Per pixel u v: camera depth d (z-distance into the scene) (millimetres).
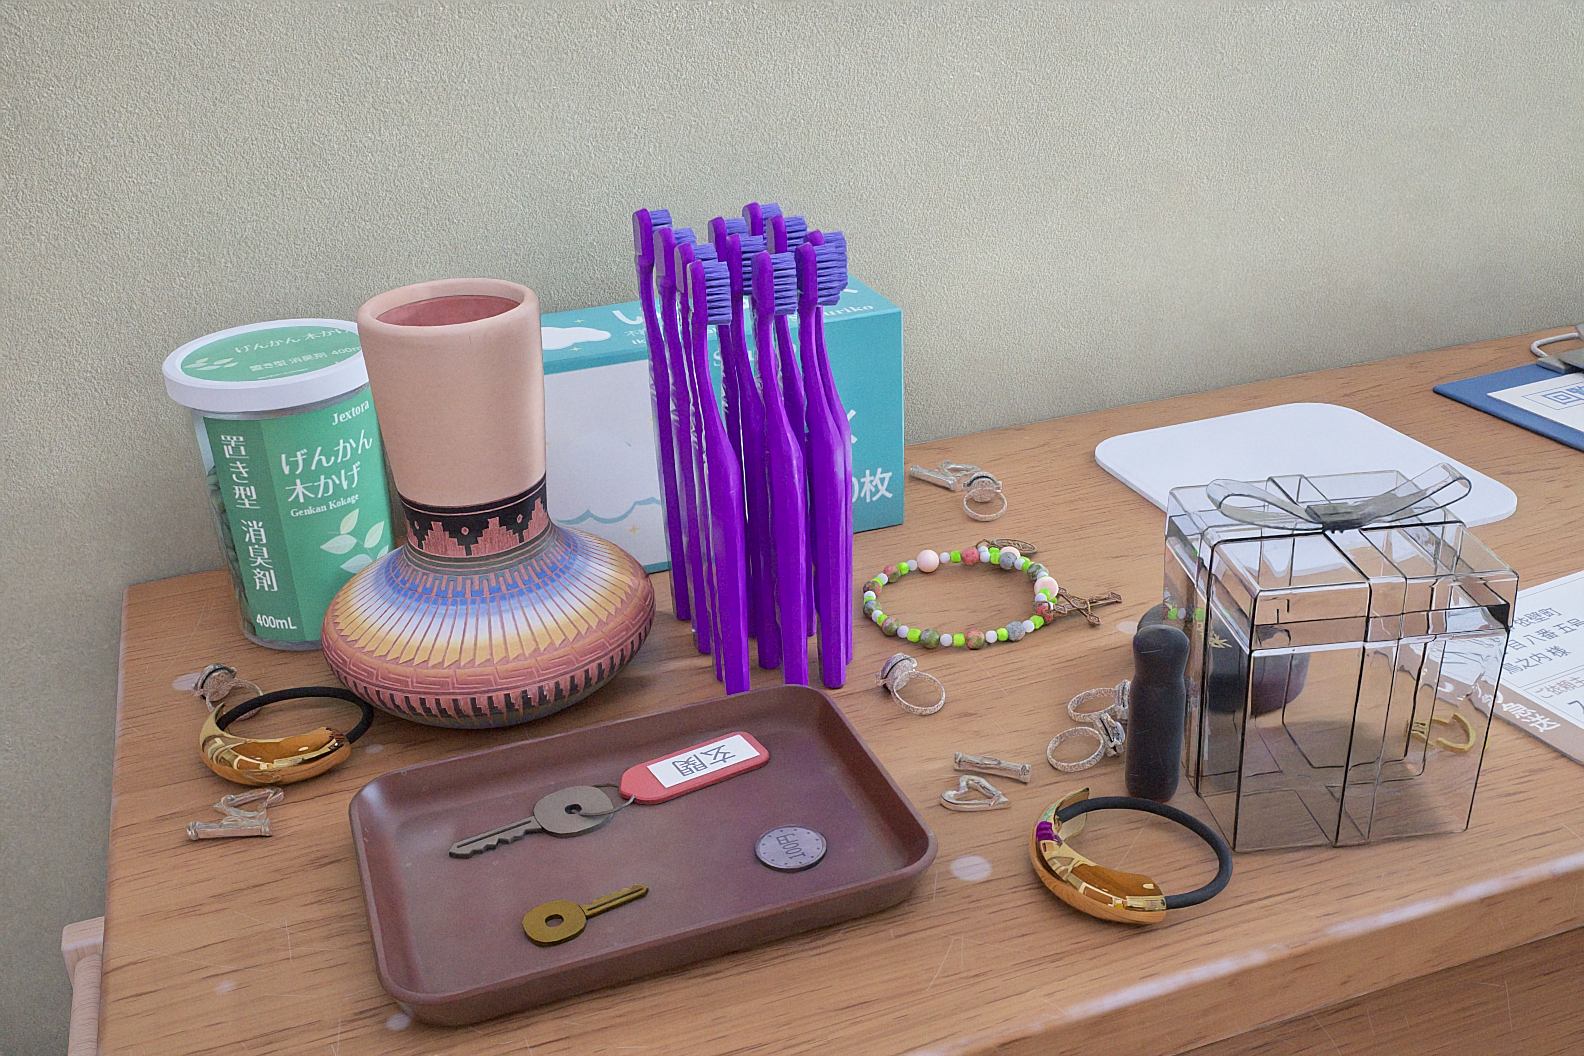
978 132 760
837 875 484
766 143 725
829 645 585
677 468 591
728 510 541
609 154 702
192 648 644
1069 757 547
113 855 519
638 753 546
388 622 560
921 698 586
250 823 522
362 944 473
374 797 517
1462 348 907
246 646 643
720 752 542
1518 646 601
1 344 647
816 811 514
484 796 529
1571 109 879
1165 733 506
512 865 495
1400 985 496
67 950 694
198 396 585
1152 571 671
